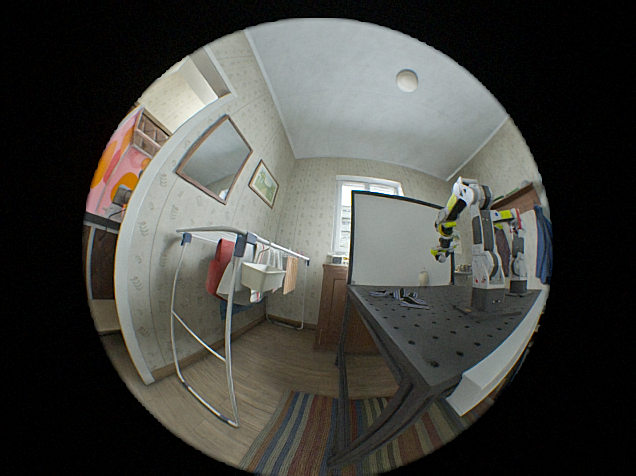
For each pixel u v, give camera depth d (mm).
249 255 591
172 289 317
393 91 380
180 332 295
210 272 441
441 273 670
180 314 334
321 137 1328
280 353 724
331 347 805
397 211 829
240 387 292
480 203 106
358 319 825
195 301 459
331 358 729
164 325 213
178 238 366
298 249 1467
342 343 681
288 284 973
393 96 444
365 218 861
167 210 275
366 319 290
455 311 149
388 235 810
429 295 364
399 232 799
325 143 1440
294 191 1641
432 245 728
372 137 1161
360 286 691
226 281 448
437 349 67
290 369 561
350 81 411
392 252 784
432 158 1057
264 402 247
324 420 182
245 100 387
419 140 886
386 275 763
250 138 686
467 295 240
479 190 96
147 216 172
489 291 76
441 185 1308
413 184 1397
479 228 122
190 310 409
